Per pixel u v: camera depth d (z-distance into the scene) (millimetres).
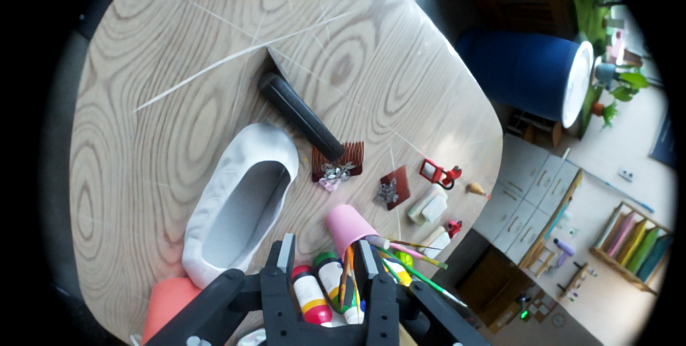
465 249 2872
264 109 296
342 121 361
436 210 528
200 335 63
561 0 685
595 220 1353
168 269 329
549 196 1441
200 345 58
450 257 2738
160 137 241
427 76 390
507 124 1951
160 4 168
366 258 131
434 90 412
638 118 1161
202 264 287
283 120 317
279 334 66
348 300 326
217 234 348
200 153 280
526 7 897
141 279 307
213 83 247
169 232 303
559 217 1487
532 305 3733
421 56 364
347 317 373
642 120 1129
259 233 362
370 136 398
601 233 1285
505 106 1803
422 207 532
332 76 317
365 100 361
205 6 196
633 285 957
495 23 1210
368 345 68
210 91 250
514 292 2741
